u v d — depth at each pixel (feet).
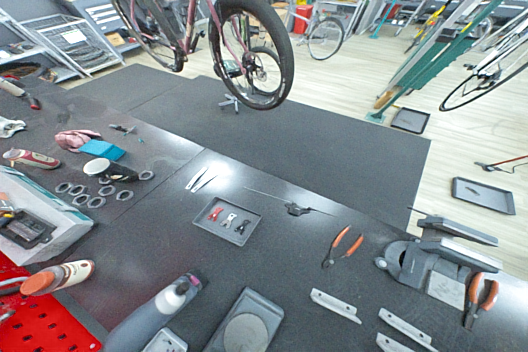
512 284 1.354
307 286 1.350
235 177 1.932
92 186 1.872
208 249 1.506
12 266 1.358
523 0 9.943
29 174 1.964
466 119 6.678
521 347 1.153
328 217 1.666
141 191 1.835
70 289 1.344
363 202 4.687
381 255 1.475
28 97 2.674
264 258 1.464
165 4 3.067
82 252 1.496
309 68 9.062
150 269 1.420
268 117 6.752
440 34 4.103
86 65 8.289
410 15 13.571
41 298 1.233
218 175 1.948
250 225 1.613
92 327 1.254
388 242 1.534
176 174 1.958
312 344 1.164
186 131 6.312
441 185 5.006
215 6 2.424
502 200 4.717
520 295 1.314
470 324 1.200
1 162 2.065
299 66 9.193
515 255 3.949
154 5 3.208
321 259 1.458
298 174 5.216
